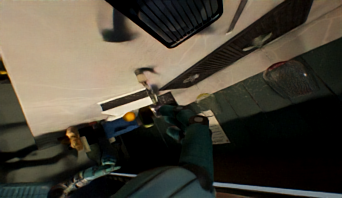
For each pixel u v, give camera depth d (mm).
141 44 195
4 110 1050
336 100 366
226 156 585
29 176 955
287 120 445
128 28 157
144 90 406
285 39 404
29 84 191
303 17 304
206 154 54
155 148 985
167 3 106
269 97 465
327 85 372
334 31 341
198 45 262
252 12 218
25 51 137
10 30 113
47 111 310
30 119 320
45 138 599
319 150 390
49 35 130
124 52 199
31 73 171
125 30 158
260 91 479
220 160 567
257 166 425
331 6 312
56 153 1110
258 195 309
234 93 539
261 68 458
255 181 360
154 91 486
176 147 832
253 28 269
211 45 283
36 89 209
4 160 922
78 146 516
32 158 1010
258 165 428
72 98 290
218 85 569
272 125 476
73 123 515
